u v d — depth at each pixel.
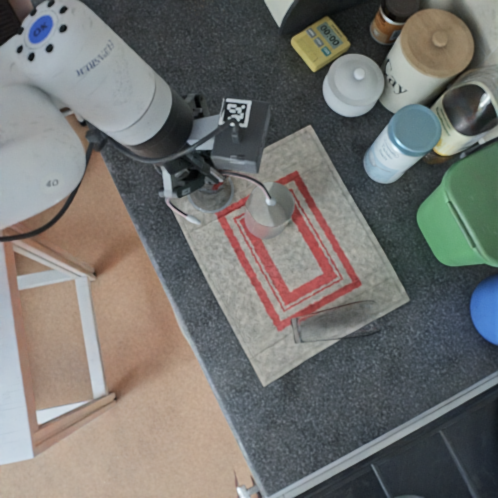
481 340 0.845
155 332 1.711
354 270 0.850
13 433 0.893
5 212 0.398
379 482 0.812
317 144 0.884
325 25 0.907
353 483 0.810
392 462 0.819
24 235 0.463
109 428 1.651
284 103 0.899
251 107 0.522
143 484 1.627
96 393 1.534
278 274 0.842
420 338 0.841
